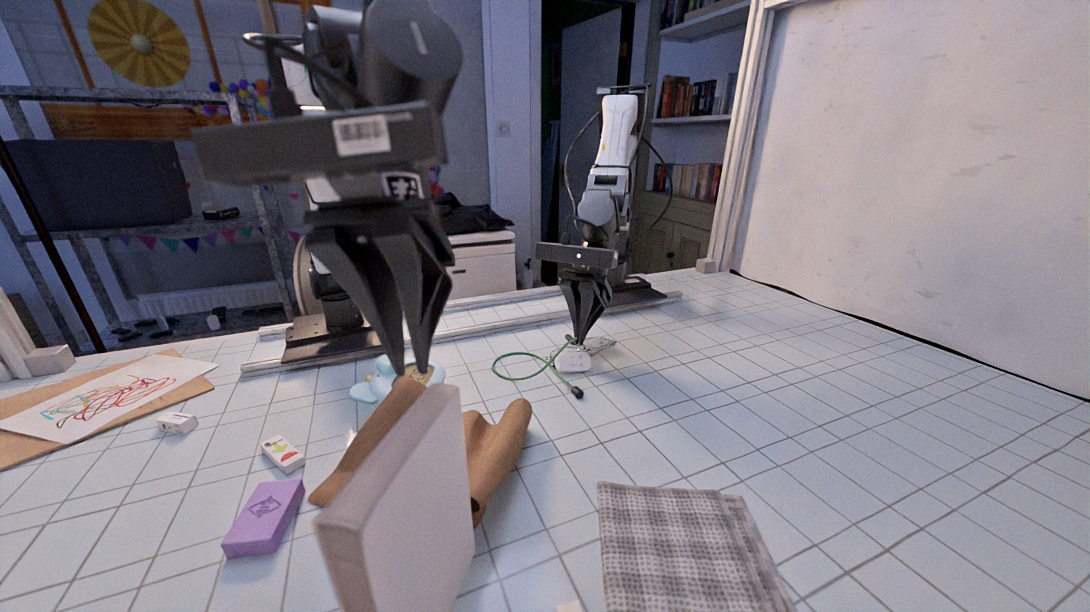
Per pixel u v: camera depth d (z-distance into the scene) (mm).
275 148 205
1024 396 624
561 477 473
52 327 1926
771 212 1059
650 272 2868
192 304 2055
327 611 339
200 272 2069
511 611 339
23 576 366
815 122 933
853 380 664
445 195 1860
